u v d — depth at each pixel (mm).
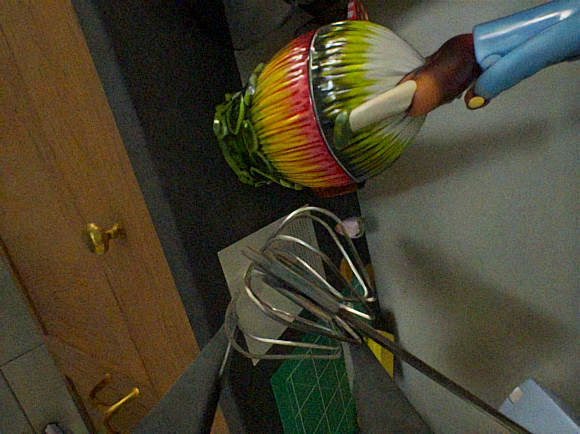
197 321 243
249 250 129
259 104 213
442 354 578
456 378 578
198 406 101
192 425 95
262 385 285
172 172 222
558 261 429
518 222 440
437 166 476
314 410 356
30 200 439
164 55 226
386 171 523
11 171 444
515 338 495
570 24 137
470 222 476
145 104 208
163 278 275
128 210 270
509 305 484
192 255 230
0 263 714
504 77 153
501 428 561
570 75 363
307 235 386
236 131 245
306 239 382
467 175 457
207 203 248
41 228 454
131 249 292
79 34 223
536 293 457
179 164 228
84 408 723
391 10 442
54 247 449
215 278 248
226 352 125
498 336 509
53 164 330
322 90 181
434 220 505
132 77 202
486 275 488
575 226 406
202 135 250
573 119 373
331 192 375
